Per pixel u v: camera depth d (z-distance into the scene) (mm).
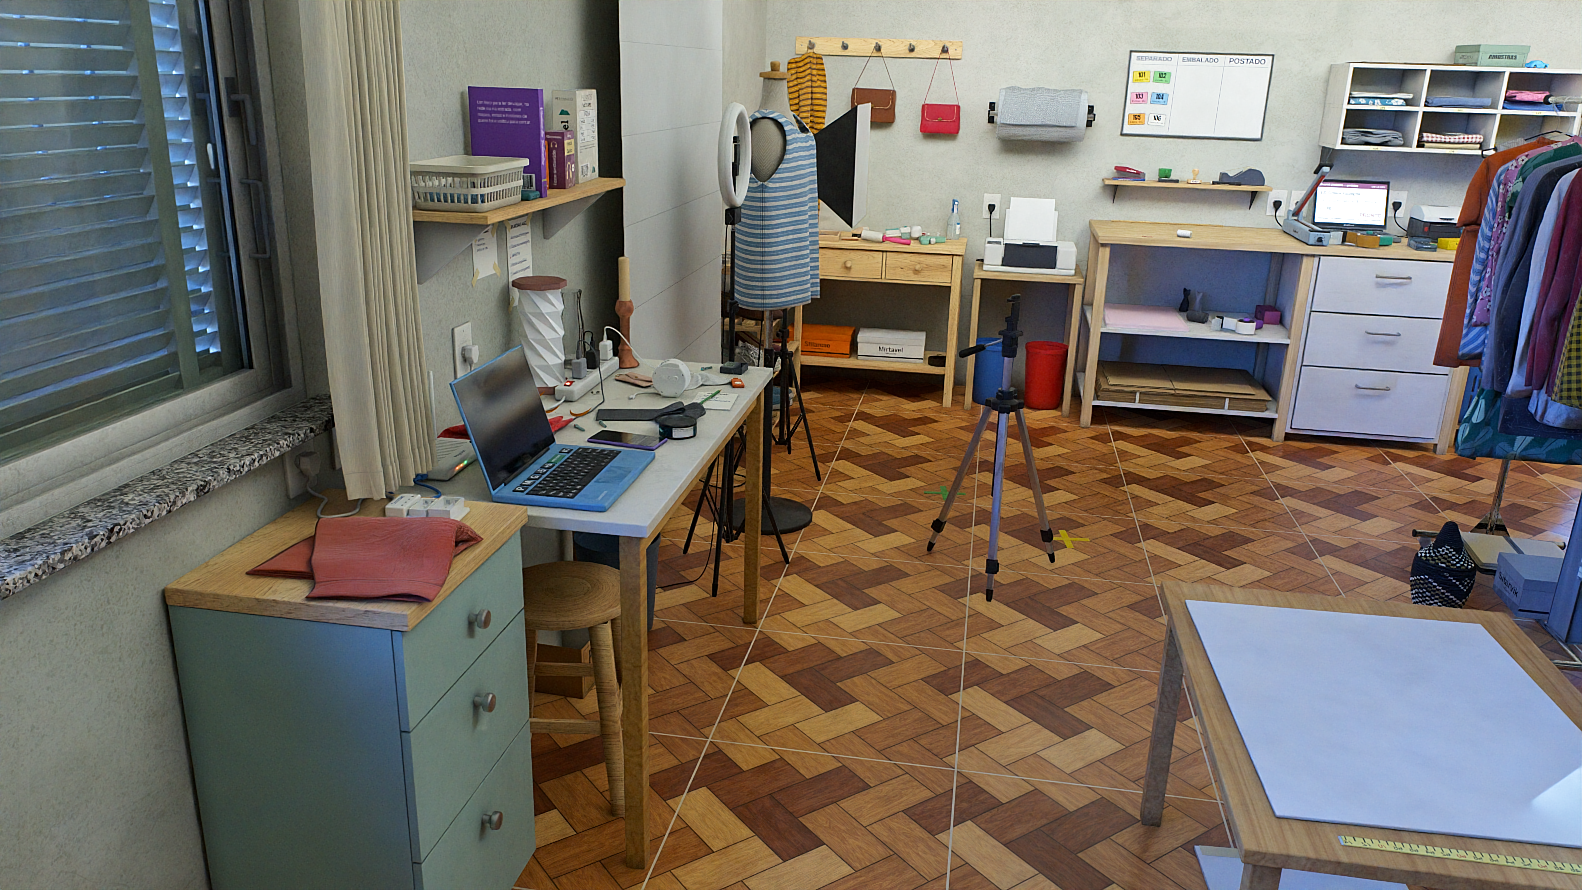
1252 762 1741
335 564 1712
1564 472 4891
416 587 1662
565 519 2062
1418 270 4847
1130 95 5387
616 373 3036
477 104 2491
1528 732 1835
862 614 3408
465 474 2261
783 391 4507
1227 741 1794
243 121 1846
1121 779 2643
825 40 5534
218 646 1698
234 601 1666
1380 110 5241
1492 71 4968
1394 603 2295
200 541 1768
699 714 2854
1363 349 4980
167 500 1550
